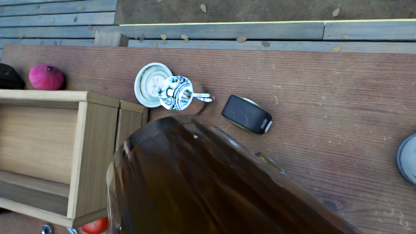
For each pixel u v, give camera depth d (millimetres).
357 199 379
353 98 390
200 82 490
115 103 418
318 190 400
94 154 381
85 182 368
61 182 568
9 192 452
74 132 563
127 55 562
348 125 390
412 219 353
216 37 1318
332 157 396
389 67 376
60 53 644
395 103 370
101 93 583
